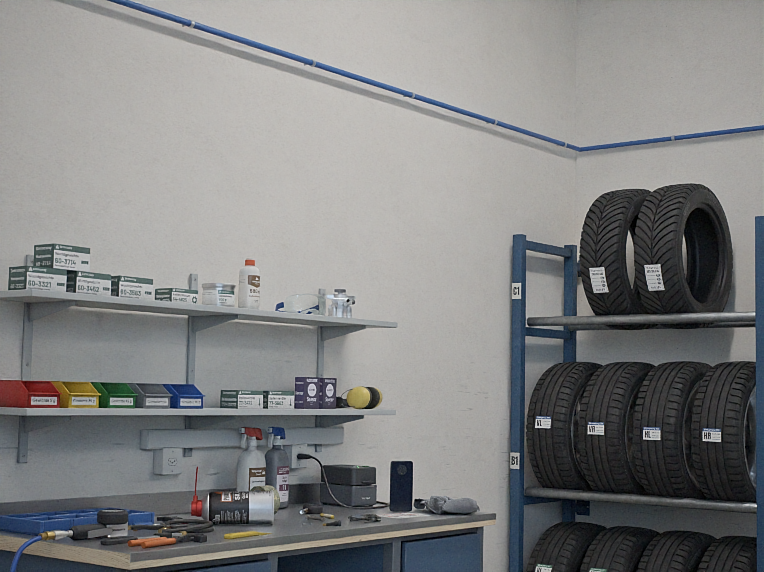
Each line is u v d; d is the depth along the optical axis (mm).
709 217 5436
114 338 3905
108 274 3683
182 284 4134
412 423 5071
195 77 4214
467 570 4184
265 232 4449
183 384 3957
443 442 5231
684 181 5803
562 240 6047
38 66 3722
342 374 4745
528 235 5810
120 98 3960
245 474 4158
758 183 5580
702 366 5253
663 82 5910
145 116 4037
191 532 3500
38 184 3707
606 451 5217
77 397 3533
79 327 3803
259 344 4404
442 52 5332
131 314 3961
